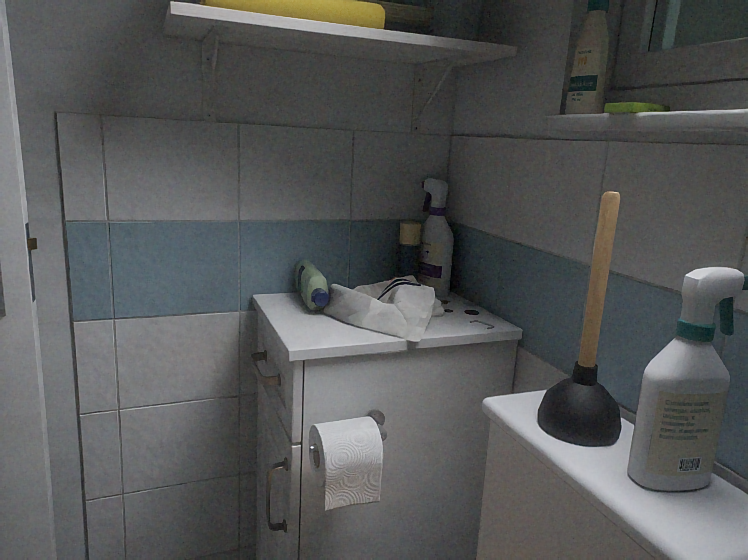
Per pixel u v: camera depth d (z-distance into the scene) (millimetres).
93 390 1213
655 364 681
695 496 690
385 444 1096
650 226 850
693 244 786
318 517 1079
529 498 828
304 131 1244
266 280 1292
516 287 1159
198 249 1222
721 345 756
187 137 1162
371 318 1083
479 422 1167
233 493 1389
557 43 1030
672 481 689
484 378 1145
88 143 1102
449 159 1388
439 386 1110
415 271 1329
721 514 660
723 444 760
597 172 943
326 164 1279
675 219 810
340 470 923
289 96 1222
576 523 739
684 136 801
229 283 1264
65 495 1252
